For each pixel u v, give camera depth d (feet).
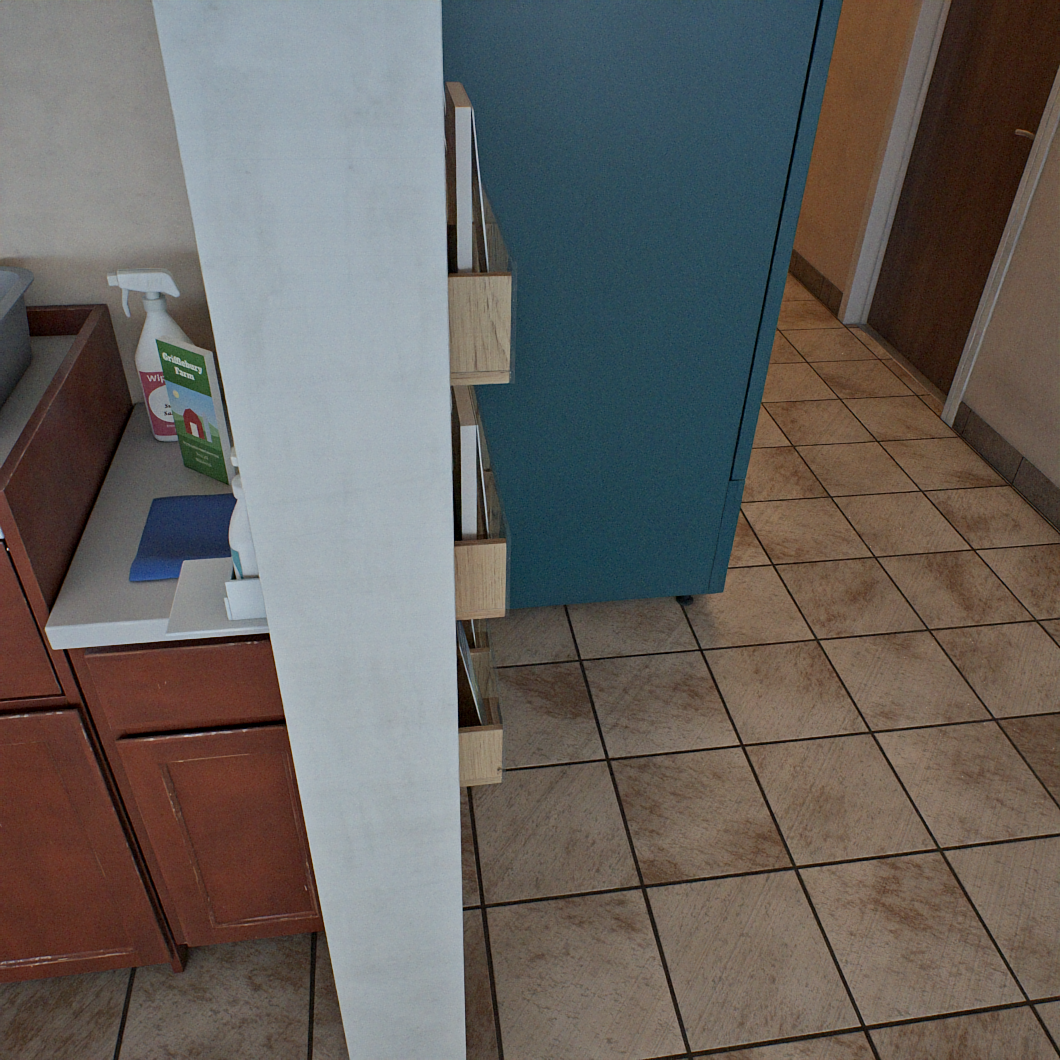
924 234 12.389
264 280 2.018
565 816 6.627
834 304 14.295
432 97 1.850
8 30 4.164
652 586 8.193
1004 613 8.614
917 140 12.405
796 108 5.905
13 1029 5.315
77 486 4.310
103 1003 5.452
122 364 5.164
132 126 4.474
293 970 5.650
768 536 9.495
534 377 6.769
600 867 6.299
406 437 2.307
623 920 5.989
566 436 7.117
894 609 8.612
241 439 2.240
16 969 5.225
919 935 5.965
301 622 2.612
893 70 12.298
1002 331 10.462
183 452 4.716
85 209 4.665
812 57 5.740
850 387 12.310
